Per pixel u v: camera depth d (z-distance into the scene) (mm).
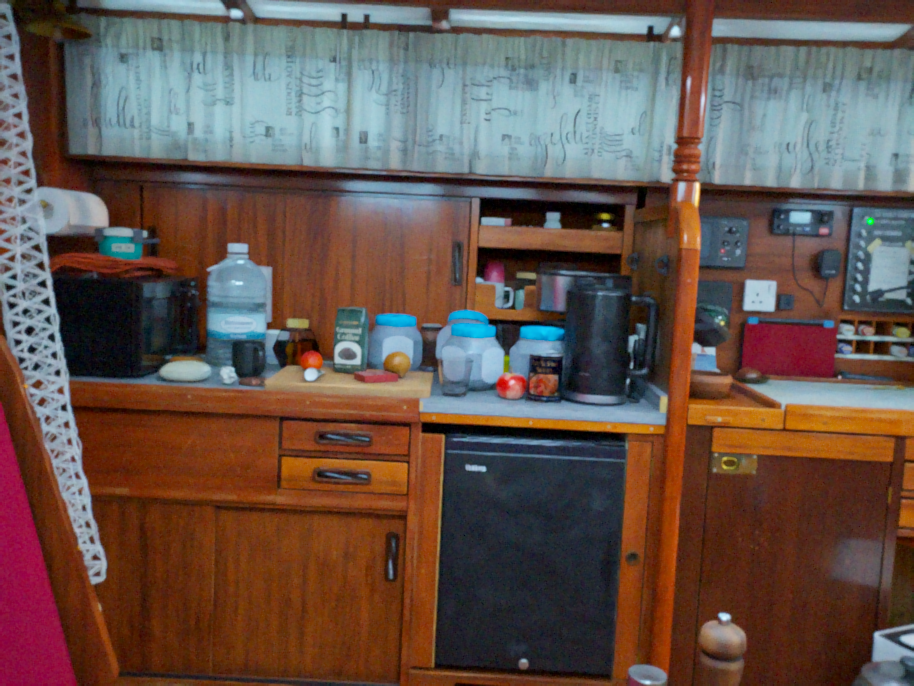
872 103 2289
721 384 2140
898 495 2050
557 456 2077
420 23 2363
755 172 2345
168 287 2304
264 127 2354
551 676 2153
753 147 2334
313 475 2085
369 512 2114
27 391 1467
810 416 2024
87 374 2209
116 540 2141
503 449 2077
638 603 2114
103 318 2136
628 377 2146
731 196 2558
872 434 2054
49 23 2103
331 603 2162
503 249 2919
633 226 2602
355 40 2308
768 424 2029
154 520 2134
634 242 2586
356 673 2179
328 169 2416
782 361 2587
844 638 2090
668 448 2037
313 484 2094
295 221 2632
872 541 2063
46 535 1483
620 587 2111
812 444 2034
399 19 2343
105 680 1508
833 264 2549
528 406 2057
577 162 2353
